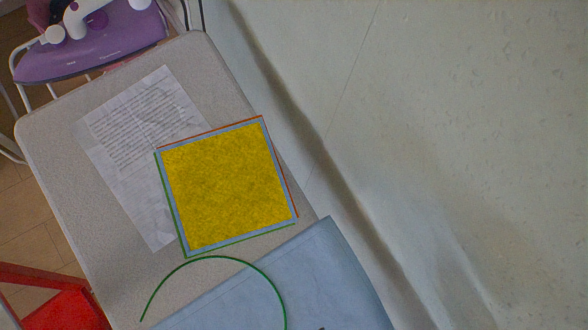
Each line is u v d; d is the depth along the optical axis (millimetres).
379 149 832
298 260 1036
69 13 1007
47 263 1907
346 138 949
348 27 710
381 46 653
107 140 1080
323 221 1049
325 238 1039
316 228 1043
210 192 1057
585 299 533
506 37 445
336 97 889
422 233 847
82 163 1072
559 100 426
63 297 1670
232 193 1057
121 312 1019
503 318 732
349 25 705
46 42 1041
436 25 526
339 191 1174
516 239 595
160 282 1029
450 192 684
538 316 639
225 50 1521
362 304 1018
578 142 430
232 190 1058
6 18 2080
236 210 1051
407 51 603
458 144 605
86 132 1083
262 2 990
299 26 877
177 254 1039
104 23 1066
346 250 1043
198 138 1077
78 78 2036
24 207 1944
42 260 1909
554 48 403
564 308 577
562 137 444
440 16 513
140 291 1026
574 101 412
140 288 1027
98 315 1676
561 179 473
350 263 1035
